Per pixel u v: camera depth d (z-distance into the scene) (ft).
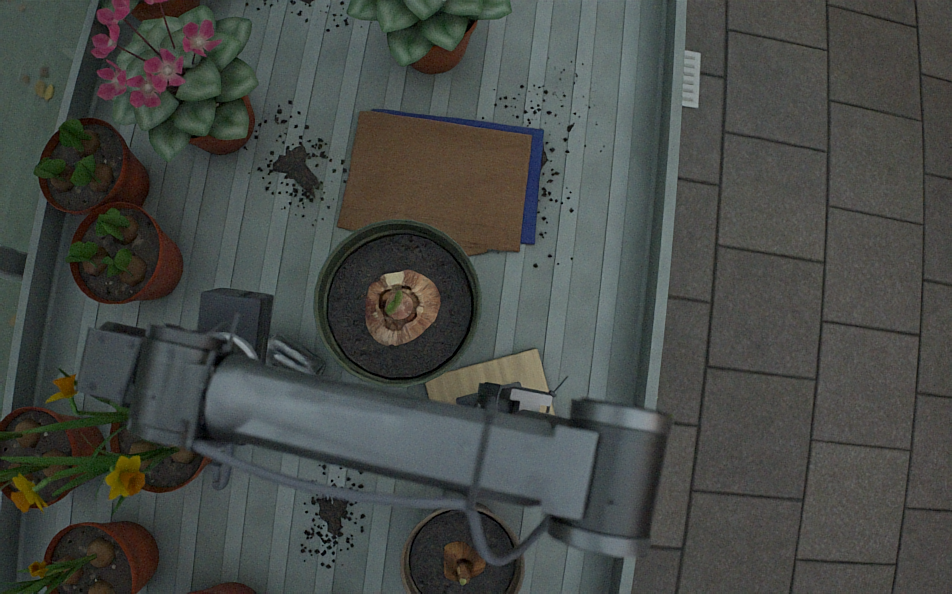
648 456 1.168
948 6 5.402
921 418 5.034
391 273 2.247
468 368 2.592
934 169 5.242
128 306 2.645
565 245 2.666
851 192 5.217
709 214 5.197
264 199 2.692
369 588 2.536
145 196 2.673
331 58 2.752
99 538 2.247
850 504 4.970
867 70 5.330
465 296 2.243
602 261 2.665
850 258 5.161
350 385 1.255
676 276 5.150
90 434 2.478
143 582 2.371
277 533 2.557
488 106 2.724
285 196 2.688
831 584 4.903
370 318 2.214
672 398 5.056
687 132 5.262
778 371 5.075
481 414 1.212
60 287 2.659
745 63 5.324
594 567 2.548
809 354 5.088
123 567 2.253
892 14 5.386
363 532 2.563
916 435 5.021
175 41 2.164
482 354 2.630
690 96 5.281
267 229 2.680
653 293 2.530
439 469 1.193
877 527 4.950
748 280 5.144
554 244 2.672
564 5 2.775
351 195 2.673
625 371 2.622
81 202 2.384
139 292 2.311
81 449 2.346
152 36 2.189
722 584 4.913
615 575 2.472
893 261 5.159
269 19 2.767
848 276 5.147
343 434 1.224
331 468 2.582
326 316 2.248
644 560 4.934
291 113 2.723
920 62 5.350
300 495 2.577
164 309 2.649
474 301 2.252
